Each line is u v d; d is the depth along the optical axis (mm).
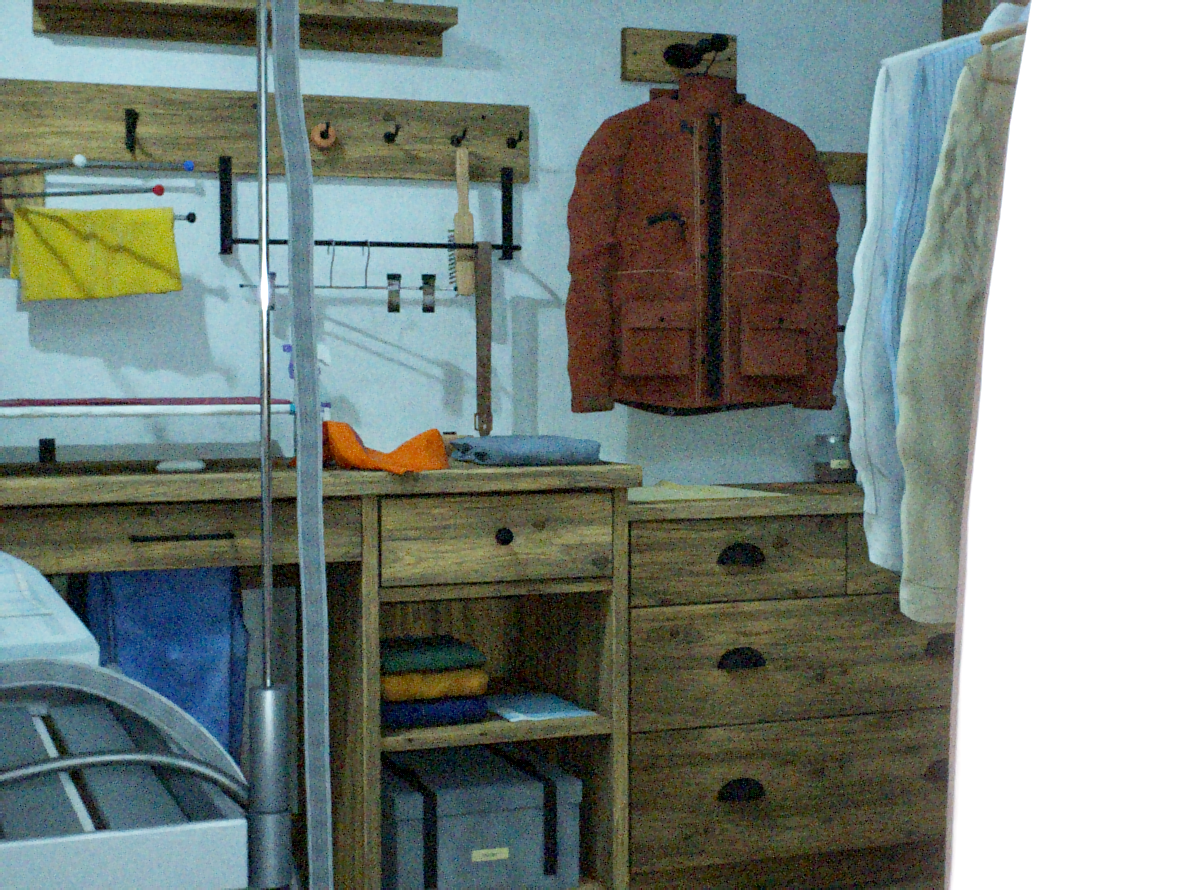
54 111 3434
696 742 3508
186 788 828
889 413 2164
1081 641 185
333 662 3372
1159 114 193
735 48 3942
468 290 3677
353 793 3249
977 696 190
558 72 3828
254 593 3635
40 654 1122
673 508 3456
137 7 3442
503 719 3363
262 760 736
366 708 3172
